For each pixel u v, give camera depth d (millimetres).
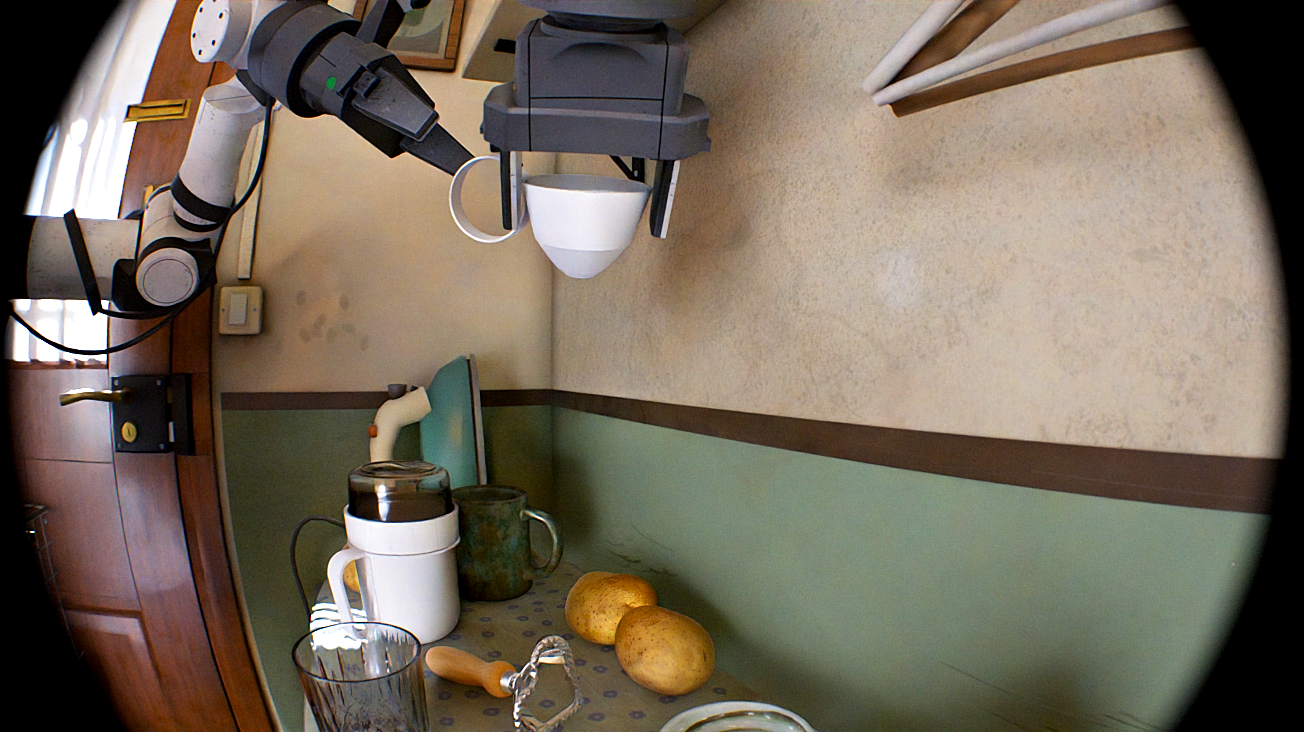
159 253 391
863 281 362
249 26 312
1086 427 224
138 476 574
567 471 836
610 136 277
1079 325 228
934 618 299
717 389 511
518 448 870
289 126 683
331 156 720
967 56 188
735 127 479
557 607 545
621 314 677
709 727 318
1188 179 162
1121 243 202
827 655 378
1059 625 222
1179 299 175
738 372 484
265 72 318
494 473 851
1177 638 156
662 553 594
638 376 641
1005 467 266
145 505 577
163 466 598
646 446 624
